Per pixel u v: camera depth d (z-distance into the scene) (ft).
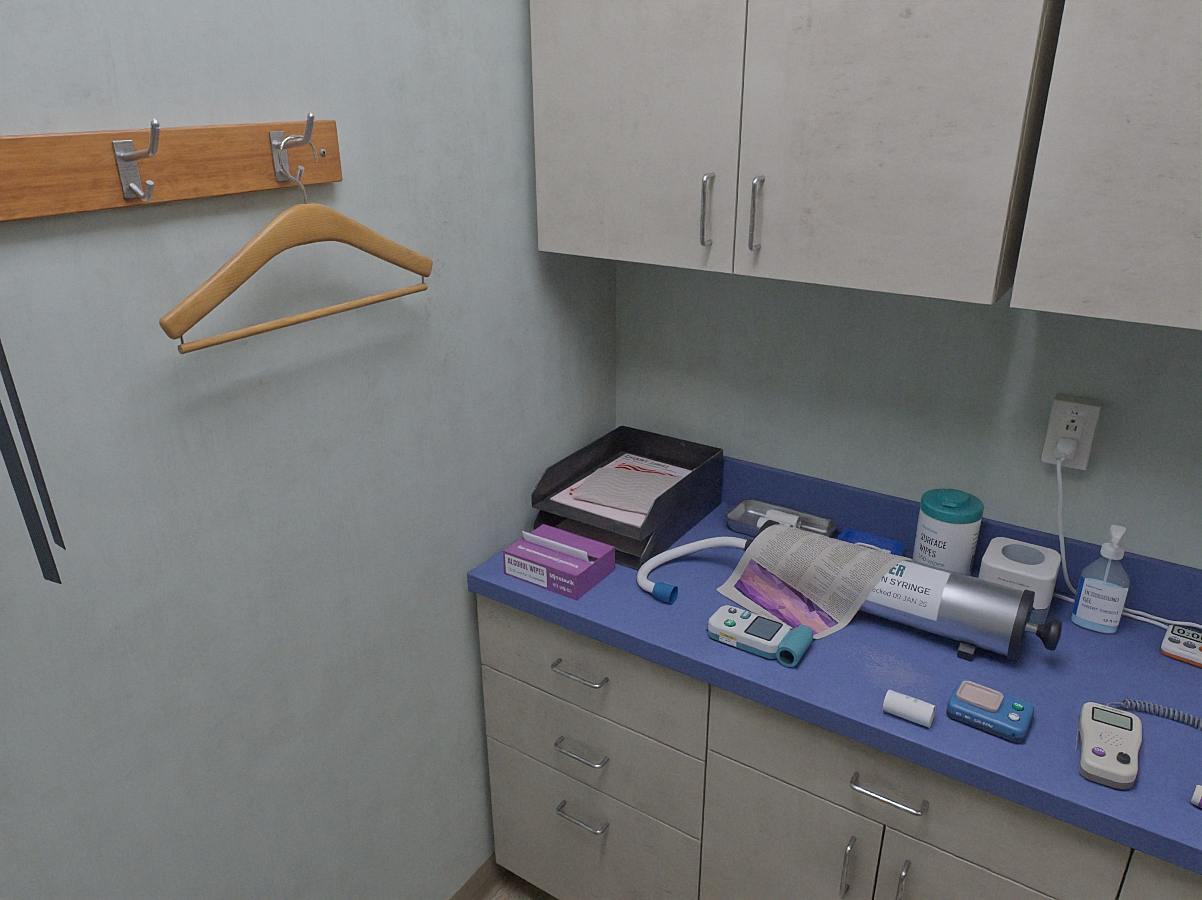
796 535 4.968
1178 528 4.705
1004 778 3.769
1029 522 5.134
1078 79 3.437
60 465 3.226
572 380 5.977
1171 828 3.495
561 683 5.280
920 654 4.555
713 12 4.139
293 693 4.438
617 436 6.396
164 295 3.421
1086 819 3.623
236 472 3.872
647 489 5.794
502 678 5.584
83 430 3.269
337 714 4.740
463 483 5.225
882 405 5.392
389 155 4.216
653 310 6.078
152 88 3.214
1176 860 3.469
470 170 4.706
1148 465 4.683
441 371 4.852
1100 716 3.961
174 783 3.948
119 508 3.452
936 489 5.188
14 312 2.988
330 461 4.315
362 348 4.333
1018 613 4.304
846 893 4.578
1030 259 3.743
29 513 2.933
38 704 3.347
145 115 3.214
